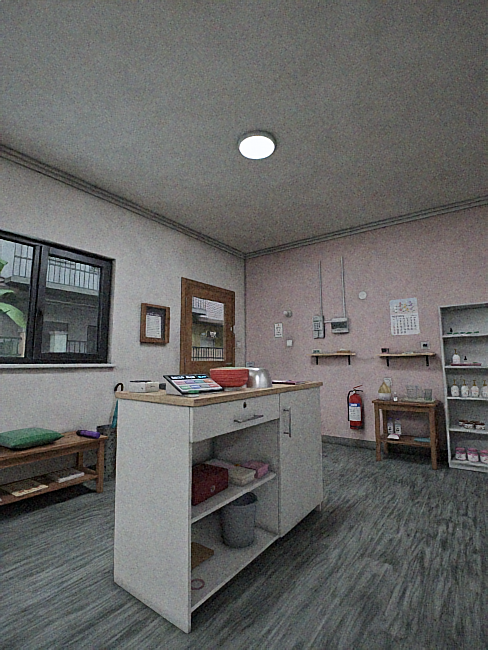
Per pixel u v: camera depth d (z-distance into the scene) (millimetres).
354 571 1536
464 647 1080
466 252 3342
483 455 2913
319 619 1240
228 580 1380
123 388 3074
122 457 1506
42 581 1450
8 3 1424
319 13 1509
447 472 2892
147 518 1363
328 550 1720
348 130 2329
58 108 2087
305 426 2057
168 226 3849
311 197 3314
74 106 2075
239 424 1502
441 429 3325
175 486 1280
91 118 2187
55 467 2625
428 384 3440
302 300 4447
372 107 2106
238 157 2651
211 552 1544
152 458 1378
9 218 2487
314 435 2157
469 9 1464
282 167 2793
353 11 1497
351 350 3977
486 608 1257
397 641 1122
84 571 1535
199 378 1538
